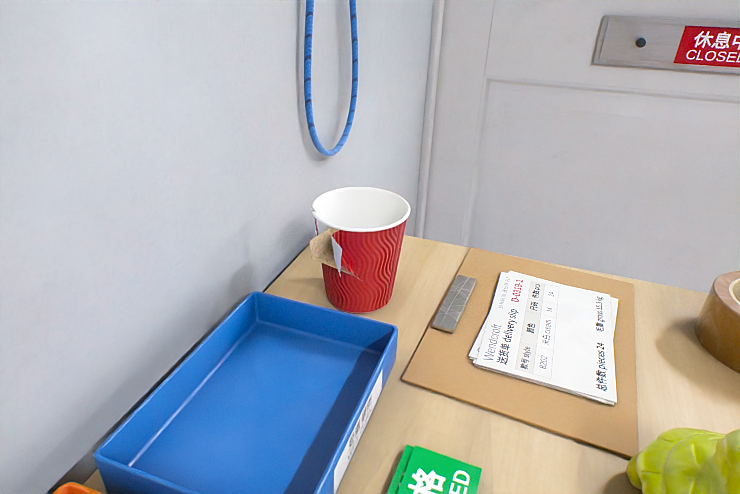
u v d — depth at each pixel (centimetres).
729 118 98.0
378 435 35.5
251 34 43.5
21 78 25.6
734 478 25.4
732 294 43.3
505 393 38.8
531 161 114.2
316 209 45.8
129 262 34.9
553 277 53.1
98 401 34.8
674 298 50.8
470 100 112.2
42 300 29.1
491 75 108.3
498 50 105.6
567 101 106.3
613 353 42.6
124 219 33.7
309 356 41.8
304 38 51.2
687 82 97.0
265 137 48.8
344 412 36.9
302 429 35.5
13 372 28.3
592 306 48.2
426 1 94.6
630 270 118.1
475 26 105.0
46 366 30.2
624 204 111.6
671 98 100.1
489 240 126.8
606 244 117.1
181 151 37.8
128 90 32.0
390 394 38.9
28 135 26.5
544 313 47.1
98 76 29.8
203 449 33.9
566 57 101.9
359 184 78.1
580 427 36.3
